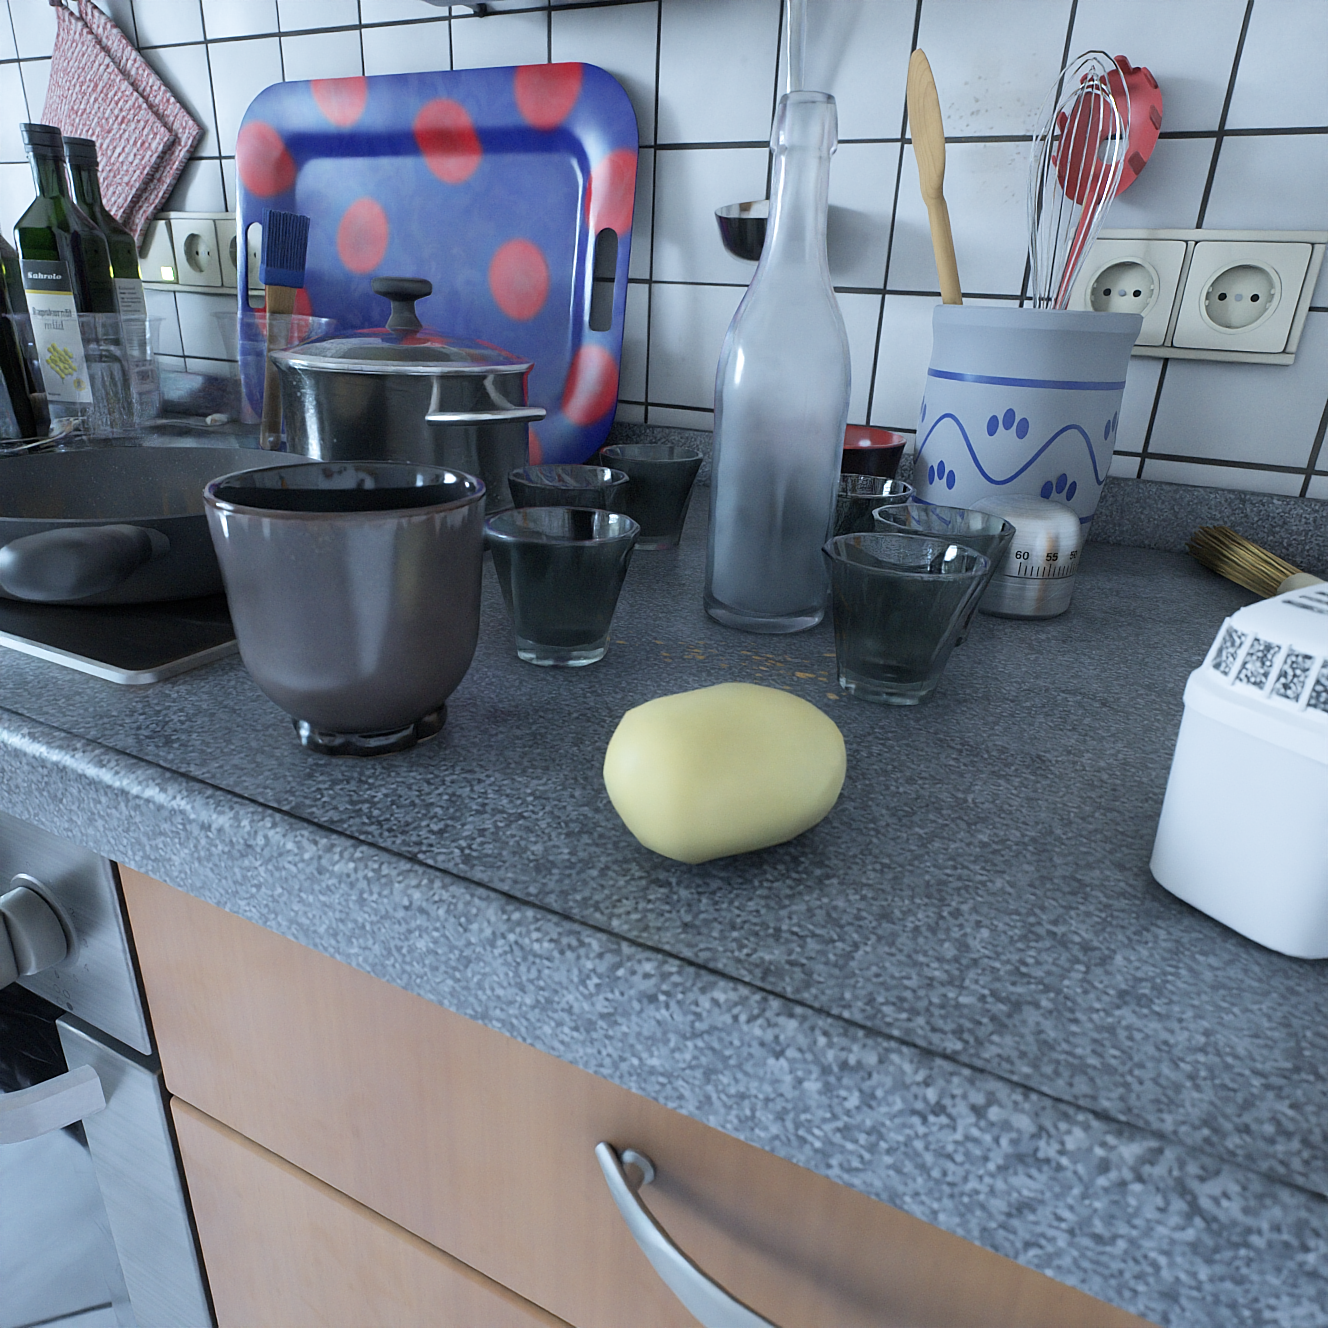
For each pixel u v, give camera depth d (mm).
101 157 975
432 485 341
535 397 832
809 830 285
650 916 242
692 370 790
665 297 780
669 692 380
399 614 285
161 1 916
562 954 232
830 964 228
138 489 564
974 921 247
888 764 329
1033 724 366
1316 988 228
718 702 259
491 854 266
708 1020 216
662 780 242
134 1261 478
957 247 669
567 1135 283
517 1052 281
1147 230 608
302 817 279
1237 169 584
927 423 585
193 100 937
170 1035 380
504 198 808
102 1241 492
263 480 322
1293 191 575
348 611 278
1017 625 481
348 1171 350
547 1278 313
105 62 941
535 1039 245
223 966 343
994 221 653
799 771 255
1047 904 255
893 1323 246
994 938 240
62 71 969
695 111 720
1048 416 535
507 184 804
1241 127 576
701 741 245
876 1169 206
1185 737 247
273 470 326
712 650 424
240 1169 391
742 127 708
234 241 964
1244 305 602
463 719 347
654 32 715
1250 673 231
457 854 265
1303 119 562
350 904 263
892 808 300
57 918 390
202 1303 455
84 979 397
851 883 260
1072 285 546
